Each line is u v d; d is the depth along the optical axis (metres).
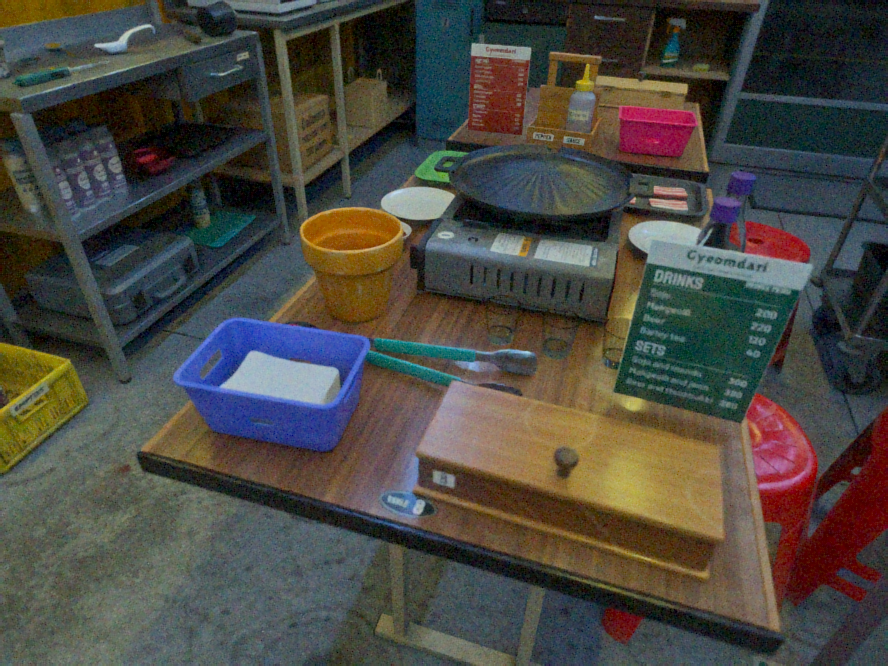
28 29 1.769
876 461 1.135
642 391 0.708
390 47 3.914
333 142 2.938
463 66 3.333
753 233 1.763
